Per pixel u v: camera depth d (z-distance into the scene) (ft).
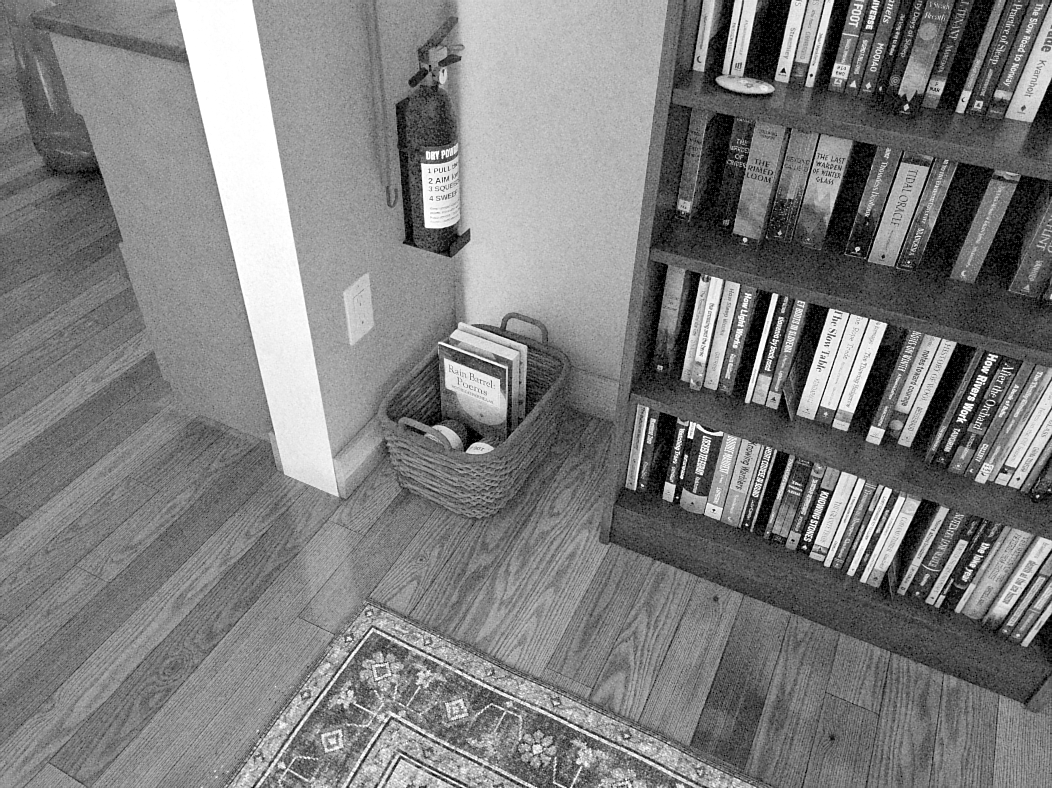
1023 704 4.364
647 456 4.756
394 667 4.425
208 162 4.366
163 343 5.578
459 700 4.292
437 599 4.783
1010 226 3.814
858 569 4.477
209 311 5.132
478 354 5.341
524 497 5.382
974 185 3.782
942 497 3.832
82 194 8.256
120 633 4.572
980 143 2.962
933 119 3.113
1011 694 4.358
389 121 4.566
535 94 4.775
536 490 5.430
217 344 5.300
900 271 3.656
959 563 4.154
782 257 3.722
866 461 3.971
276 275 4.355
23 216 7.910
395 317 5.294
